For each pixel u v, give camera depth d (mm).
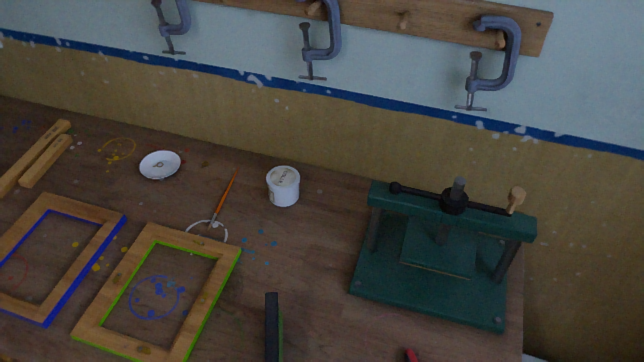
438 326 892
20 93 1354
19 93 1356
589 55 807
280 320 866
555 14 778
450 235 930
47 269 962
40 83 1296
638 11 734
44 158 1166
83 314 874
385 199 852
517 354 854
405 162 1101
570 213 1058
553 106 894
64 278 923
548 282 1239
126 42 1101
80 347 847
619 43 777
